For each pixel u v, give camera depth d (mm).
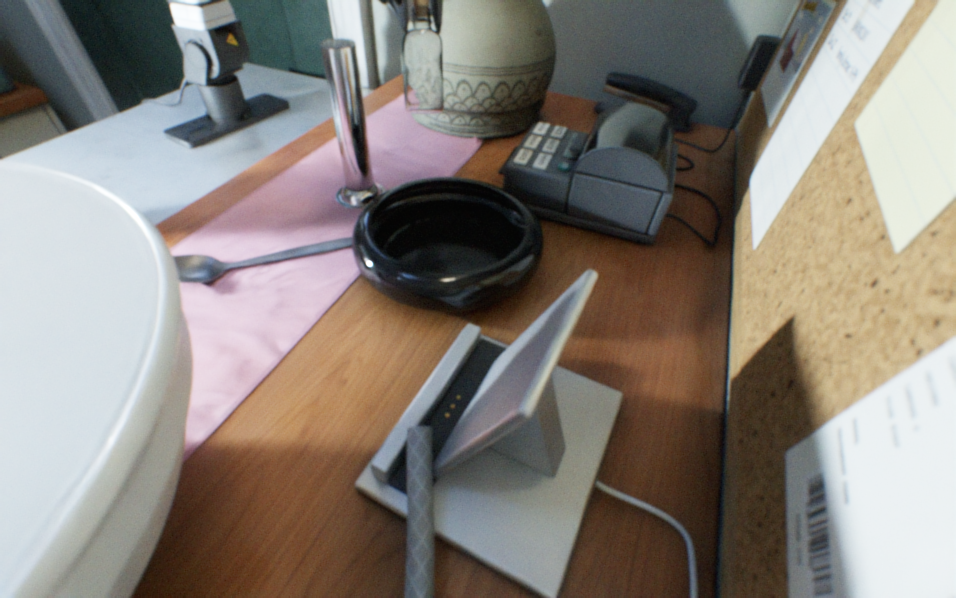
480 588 247
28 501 120
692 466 301
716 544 269
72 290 177
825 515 156
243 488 280
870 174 209
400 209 477
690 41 671
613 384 346
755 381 255
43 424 136
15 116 1379
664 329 388
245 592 242
